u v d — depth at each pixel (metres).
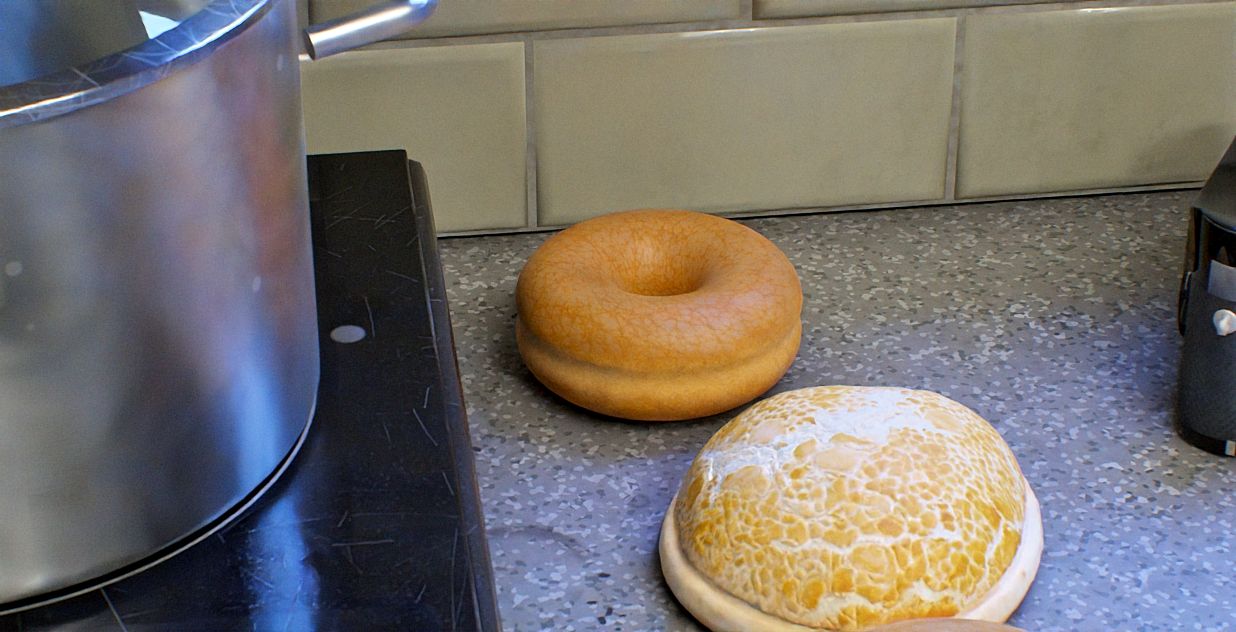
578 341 0.858
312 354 0.746
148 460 0.681
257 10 0.662
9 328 0.641
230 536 0.708
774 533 0.762
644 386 0.857
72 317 0.648
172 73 0.637
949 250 0.973
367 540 0.707
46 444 0.660
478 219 0.975
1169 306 0.938
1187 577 0.801
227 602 0.683
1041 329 0.925
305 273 0.732
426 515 0.716
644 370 0.853
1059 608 0.788
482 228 0.979
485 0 0.933
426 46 0.941
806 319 0.932
